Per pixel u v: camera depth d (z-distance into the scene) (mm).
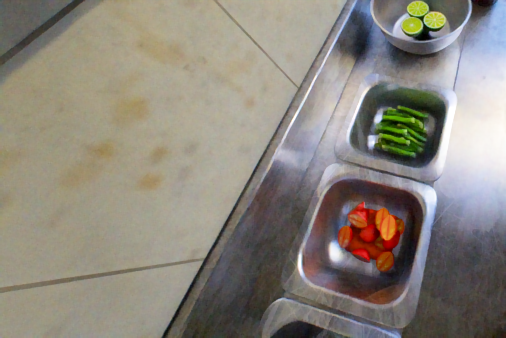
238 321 292
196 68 201
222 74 224
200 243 236
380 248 360
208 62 209
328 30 379
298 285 303
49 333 148
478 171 372
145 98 171
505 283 307
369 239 359
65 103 136
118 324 183
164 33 175
